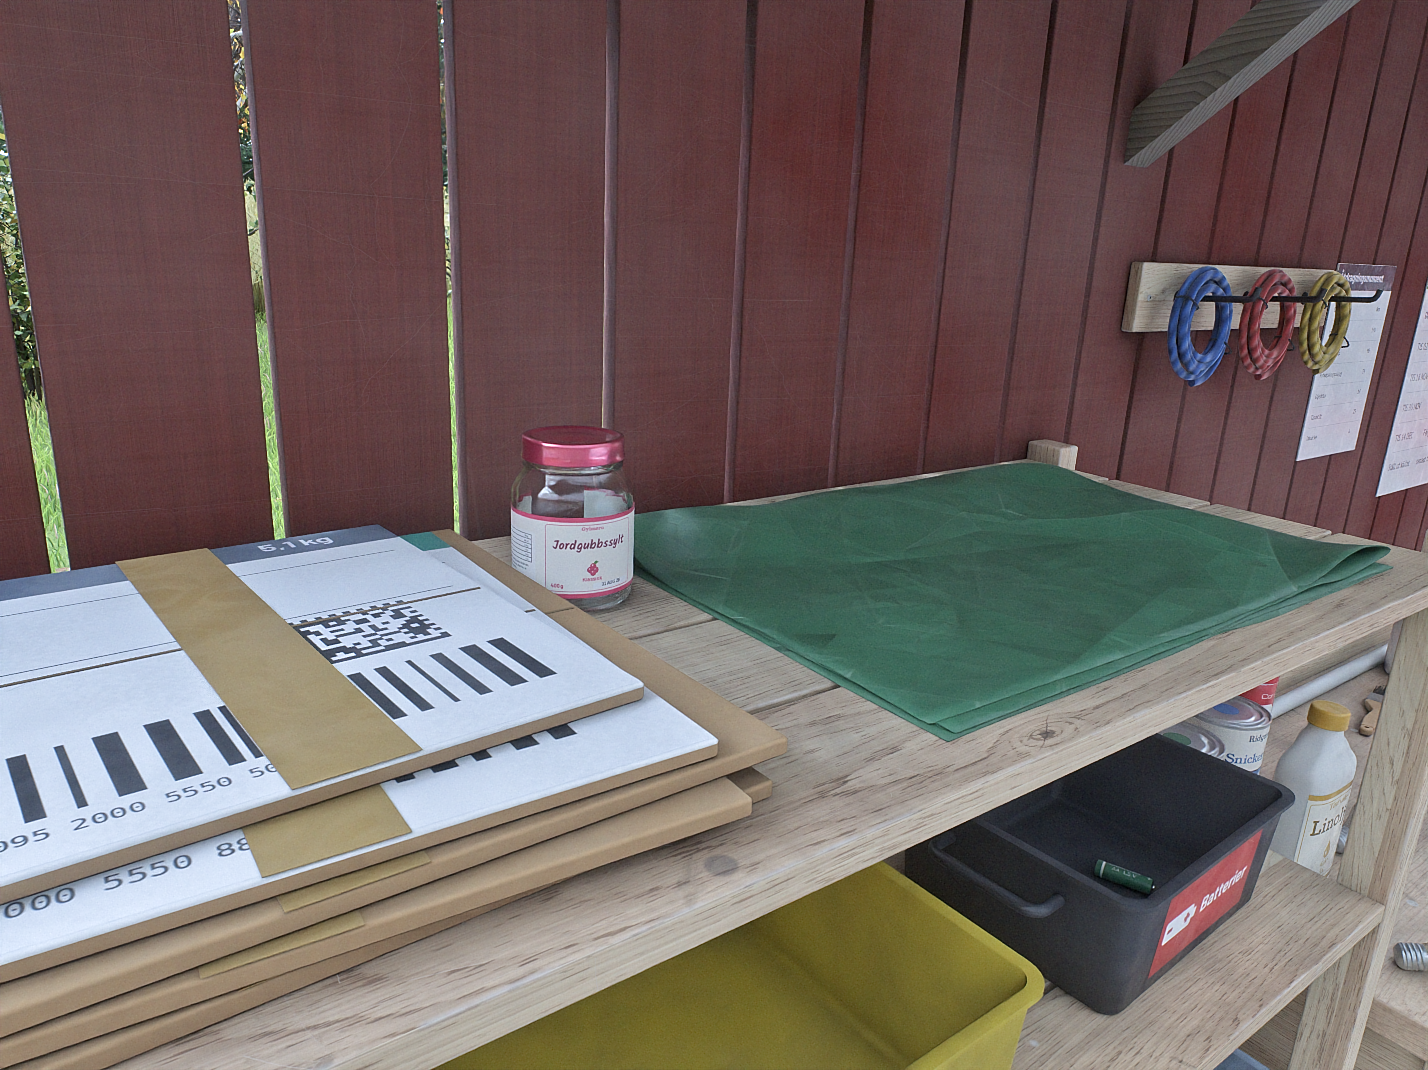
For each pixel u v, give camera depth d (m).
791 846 0.381
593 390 0.770
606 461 0.588
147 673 0.399
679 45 0.739
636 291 0.771
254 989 0.288
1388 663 1.782
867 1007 0.703
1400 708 0.849
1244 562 0.757
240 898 0.290
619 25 0.708
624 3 0.705
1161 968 0.763
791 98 0.811
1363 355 1.592
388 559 0.549
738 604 0.621
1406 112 1.482
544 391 0.746
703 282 0.806
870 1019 0.701
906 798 0.417
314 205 0.618
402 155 0.642
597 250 0.742
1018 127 0.981
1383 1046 1.035
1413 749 0.846
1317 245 1.413
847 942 0.714
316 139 0.610
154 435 0.598
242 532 0.642
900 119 0.887
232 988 0.283
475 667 0.418
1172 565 0.745
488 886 0.323
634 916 0.337
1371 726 1.552
